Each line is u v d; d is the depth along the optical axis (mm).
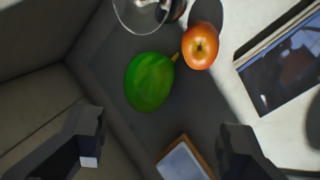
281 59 321
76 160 83
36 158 67
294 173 387
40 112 356
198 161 396
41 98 371
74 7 335
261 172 77
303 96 347
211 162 430
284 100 354
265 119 375
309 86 338
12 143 295
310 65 322
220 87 382
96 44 430
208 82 385
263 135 384
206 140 419
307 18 292
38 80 384
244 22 341
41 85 384
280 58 321
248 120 384
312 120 353
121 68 428
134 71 324
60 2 294
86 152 83
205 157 430
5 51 276
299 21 297
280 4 320
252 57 326
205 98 395
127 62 421
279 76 335
